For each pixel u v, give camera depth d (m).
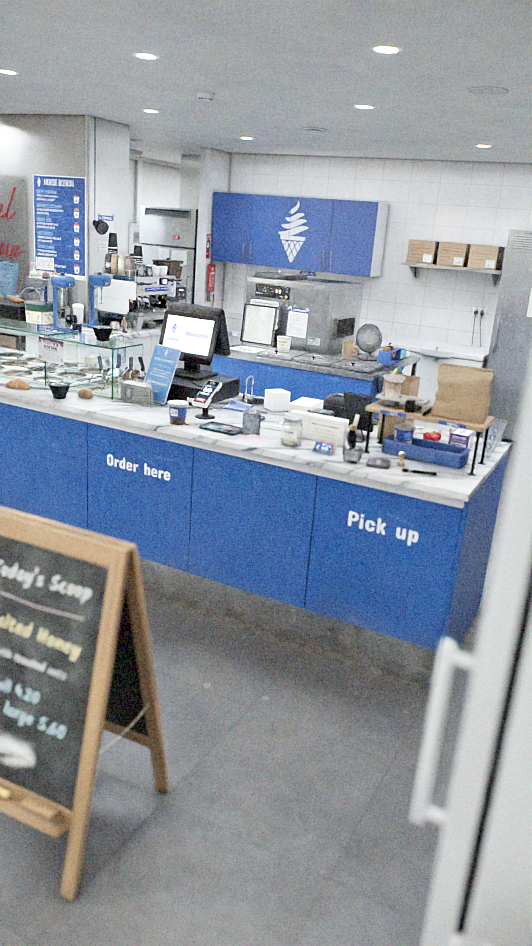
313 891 2.176
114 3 2.801
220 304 8.713
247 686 3.119
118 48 3.552
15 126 6.404
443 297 7.563
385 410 3.233
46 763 2.105
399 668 3.291
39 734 2.112
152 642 3.385
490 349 6.799
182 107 5.243
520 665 1.071
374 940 2.040
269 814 2.448
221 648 3.382
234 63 3.673
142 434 3.614
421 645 3.207
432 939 1.250
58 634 2.073
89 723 2.031
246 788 2.553
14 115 6.380
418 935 2.065
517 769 1.100
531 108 4.216
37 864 2.191
